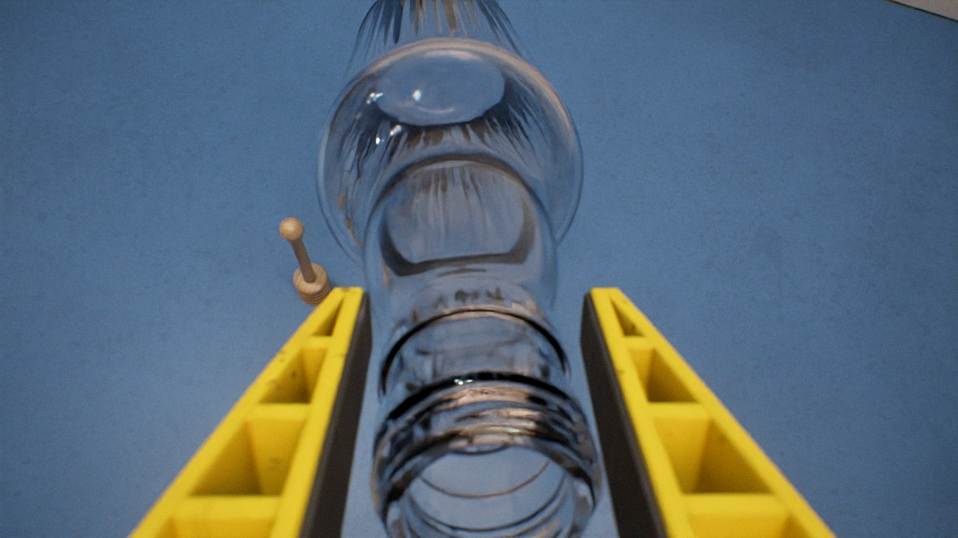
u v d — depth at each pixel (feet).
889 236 1.721
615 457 0.296
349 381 0.310
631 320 0.348
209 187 1.586
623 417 0.285
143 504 1.371
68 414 1.408
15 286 1.476
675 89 1.791
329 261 1.560
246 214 1.575
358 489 1.419
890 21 1.931
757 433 1.536
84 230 1.527
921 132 1.826
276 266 1.545
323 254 1.564
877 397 1.590
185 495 0.241
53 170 1.562
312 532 0.235
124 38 1.681
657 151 1.730
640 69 1.799
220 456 0.261
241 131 1.636
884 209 1.743
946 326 1.661
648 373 0.334
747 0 1.903
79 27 1.678
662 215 1.677
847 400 1.580
